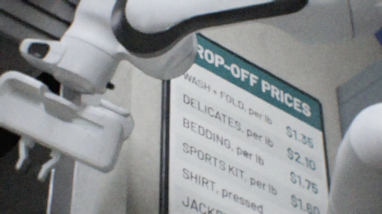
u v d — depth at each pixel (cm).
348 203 105.7
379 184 100.7
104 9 137.4
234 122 171.6
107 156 135.0
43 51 137.8
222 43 183.3
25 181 341.4
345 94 197.8
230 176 163.6
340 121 195.6
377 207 102.9
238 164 166.6
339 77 204.5
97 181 157.0
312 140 184.4
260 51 190.2
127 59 141.1
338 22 133.5
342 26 134.0
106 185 154.0
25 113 137.4
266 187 168.4
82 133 136.1
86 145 135.6
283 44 196.8
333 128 193.5
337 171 105.9
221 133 167.7
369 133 101.0
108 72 138.1
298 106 187.0
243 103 176.1
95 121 136.3
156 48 128.1
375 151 100.0
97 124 136.5
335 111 197.0
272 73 189.2
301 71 196.2
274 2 129.1
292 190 172.7
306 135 183.9
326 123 192.7
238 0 129.0
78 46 136.4
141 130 157.0
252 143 172.0
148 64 134.3
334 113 196.4
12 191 346.2
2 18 179.9
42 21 184.9
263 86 182.7
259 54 189.5
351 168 102.5
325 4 132.2
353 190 103.4
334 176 107.9
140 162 153.2
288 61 194.9
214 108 169.9
